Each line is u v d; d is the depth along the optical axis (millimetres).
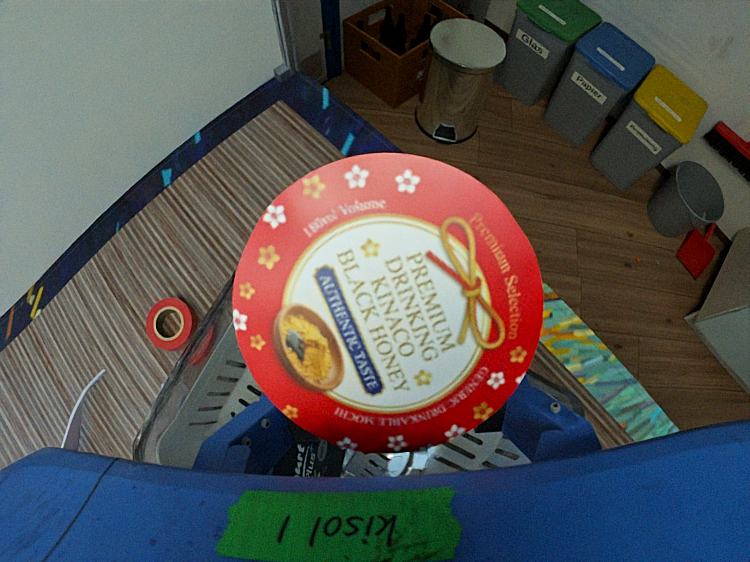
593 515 57
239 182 512
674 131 1070
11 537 59
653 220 1433
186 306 442
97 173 438
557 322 474
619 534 53
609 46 1165
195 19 385
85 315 450
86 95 348
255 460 91
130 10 316
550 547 54
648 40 1170
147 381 432
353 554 57
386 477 73
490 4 1614
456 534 59
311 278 87
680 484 58
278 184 513
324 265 86
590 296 1349
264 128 538
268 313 89
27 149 333
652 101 1099
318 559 56
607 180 1499
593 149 1541
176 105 467
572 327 473
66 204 426
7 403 408
